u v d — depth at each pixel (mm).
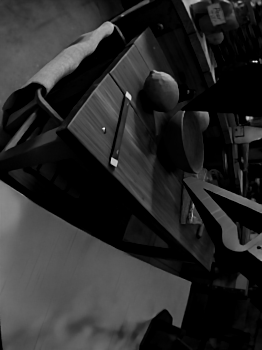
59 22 1035
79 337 296
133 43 300
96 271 351
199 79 452
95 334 328
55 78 226
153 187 318
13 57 813
